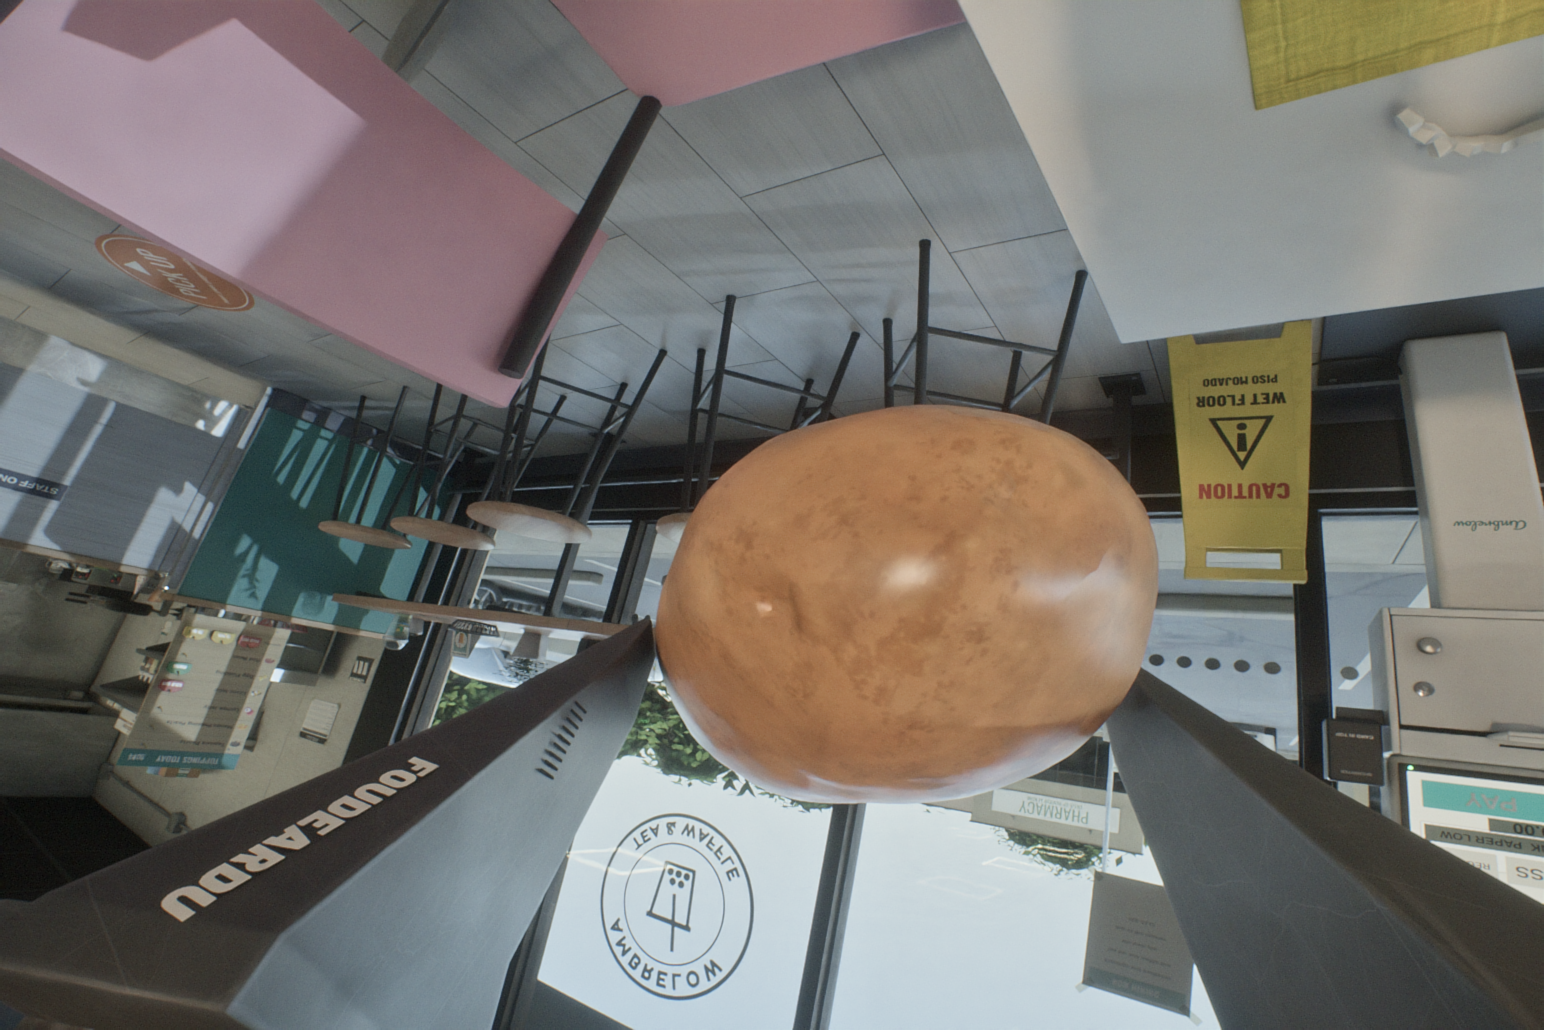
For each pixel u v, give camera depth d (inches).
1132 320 18.39
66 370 93.31
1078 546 3.17
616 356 84.83
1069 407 79.79
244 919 2.11
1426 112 11.18
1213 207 14.11
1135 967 58.57
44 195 66.85
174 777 155.77
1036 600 3.08
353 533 101.05
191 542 104.56
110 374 97.37
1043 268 57.04
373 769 2.96
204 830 2.49
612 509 114.91
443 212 21.12
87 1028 2.30
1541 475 56.21
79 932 2.03
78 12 13.59
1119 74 11.58
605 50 24.20
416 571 133.12
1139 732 4.11
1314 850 2.73
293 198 17.98
